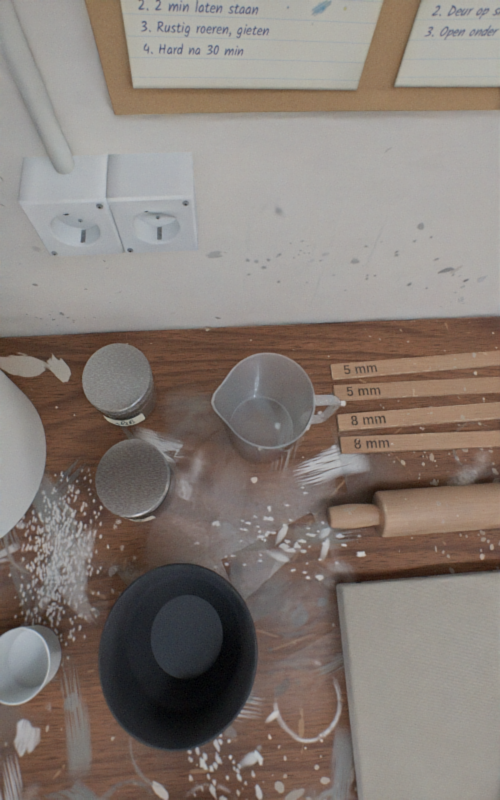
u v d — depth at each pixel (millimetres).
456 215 444
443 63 285
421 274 541
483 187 410
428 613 490
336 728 479
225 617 494
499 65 287
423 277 547
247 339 616
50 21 260
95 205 341
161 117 324
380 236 468
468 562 537
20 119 317
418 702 464
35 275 491
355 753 462
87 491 546
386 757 447
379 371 604
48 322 589
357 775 457
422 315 641
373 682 468
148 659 481
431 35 269
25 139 332
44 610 504
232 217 428
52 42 271
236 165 370
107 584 515
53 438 565
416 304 610
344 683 493
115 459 488
